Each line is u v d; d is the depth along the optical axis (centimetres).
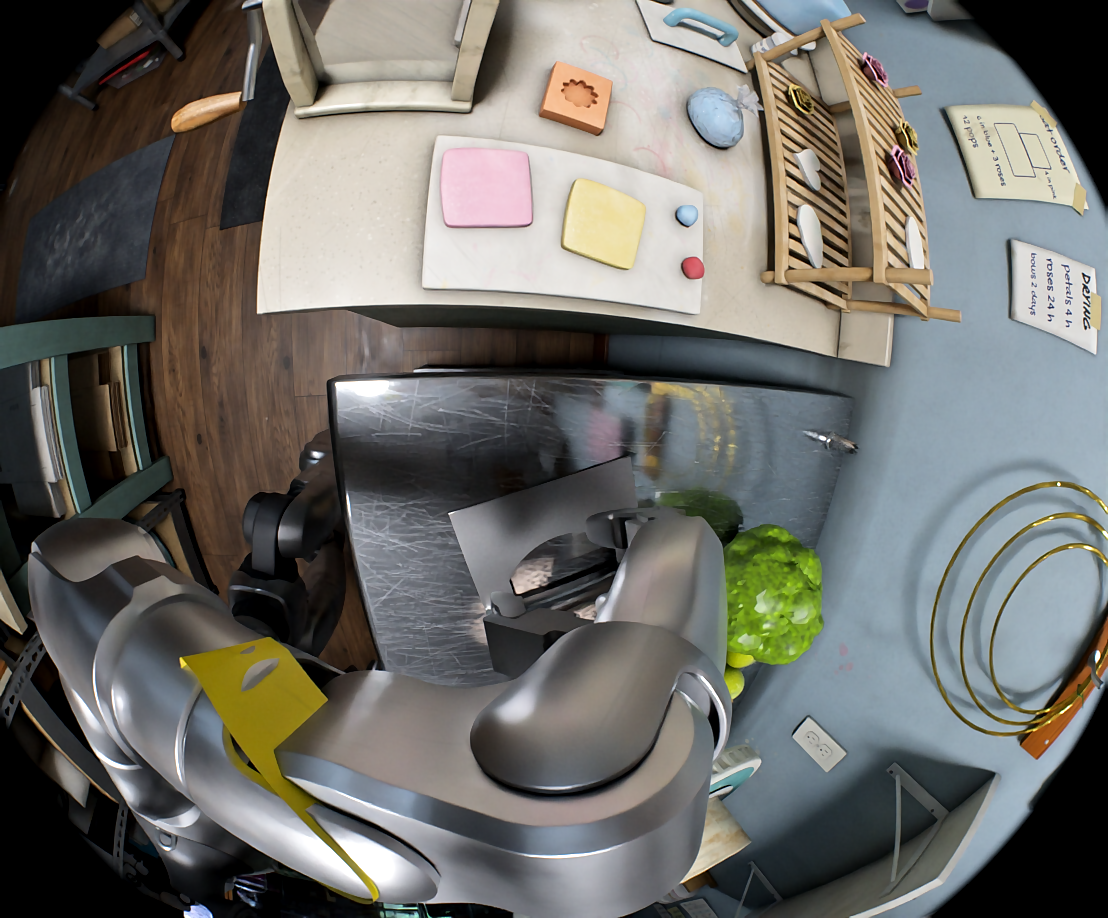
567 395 26.7
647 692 6.0
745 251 32.8
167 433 83.5
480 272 25.3
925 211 23.5
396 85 18.0
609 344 115.1
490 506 27.1
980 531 22.1
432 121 21.0
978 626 19.4
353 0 7.8
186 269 71.9
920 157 20.3
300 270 21.9
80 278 48.2
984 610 19.2
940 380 27.9
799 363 51.0
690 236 29.3
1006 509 18.6
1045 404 12.9
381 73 16.4
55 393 30.7
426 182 22.8
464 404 24.6
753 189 30.9
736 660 39.1
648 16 20.1
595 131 24.4
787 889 25.2
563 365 122.4
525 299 28.0
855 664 37.3
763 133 29.1
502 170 22.4
